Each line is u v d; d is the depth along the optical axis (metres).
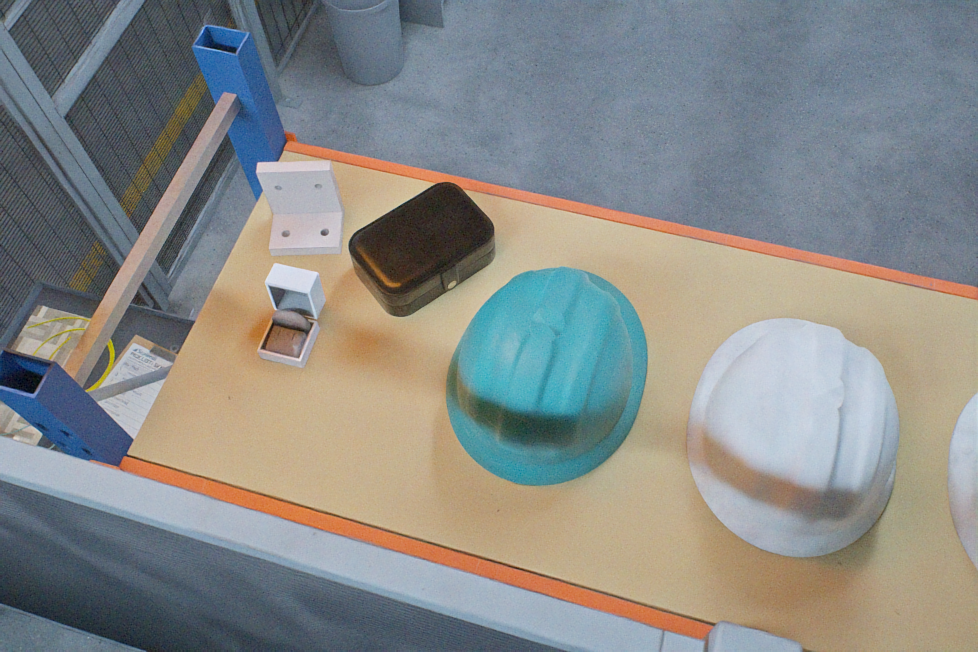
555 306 0.918
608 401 0.923
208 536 0.577
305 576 0.662
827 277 1.087
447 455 0.990
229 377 1.048
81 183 2.588
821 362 0.876
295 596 0.767
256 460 0.995
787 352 0.896
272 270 1.032
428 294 1.071
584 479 0.971
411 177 1.189
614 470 0.975
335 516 0.972
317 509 0.968
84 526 0.766
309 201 1.121
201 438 1.011
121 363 2.208
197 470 0.992
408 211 1.090
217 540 0.580
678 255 1.110
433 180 1.184
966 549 0.915
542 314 0.914
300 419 1.018
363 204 1.167
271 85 3.580
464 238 1.068
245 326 1.081
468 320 1.075
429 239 1.068
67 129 2.483
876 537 0.928
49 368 0.846
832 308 1.065
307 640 1.031
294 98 3.710
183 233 3.243
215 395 1.037
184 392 1.040
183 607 1.129
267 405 1.028
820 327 0.918
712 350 1.043
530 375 0.886
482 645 0.694
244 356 1.061
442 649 0.778
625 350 0.943
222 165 3.411
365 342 1.065
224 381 1.045
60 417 0.876
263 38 3.443
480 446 0.972
